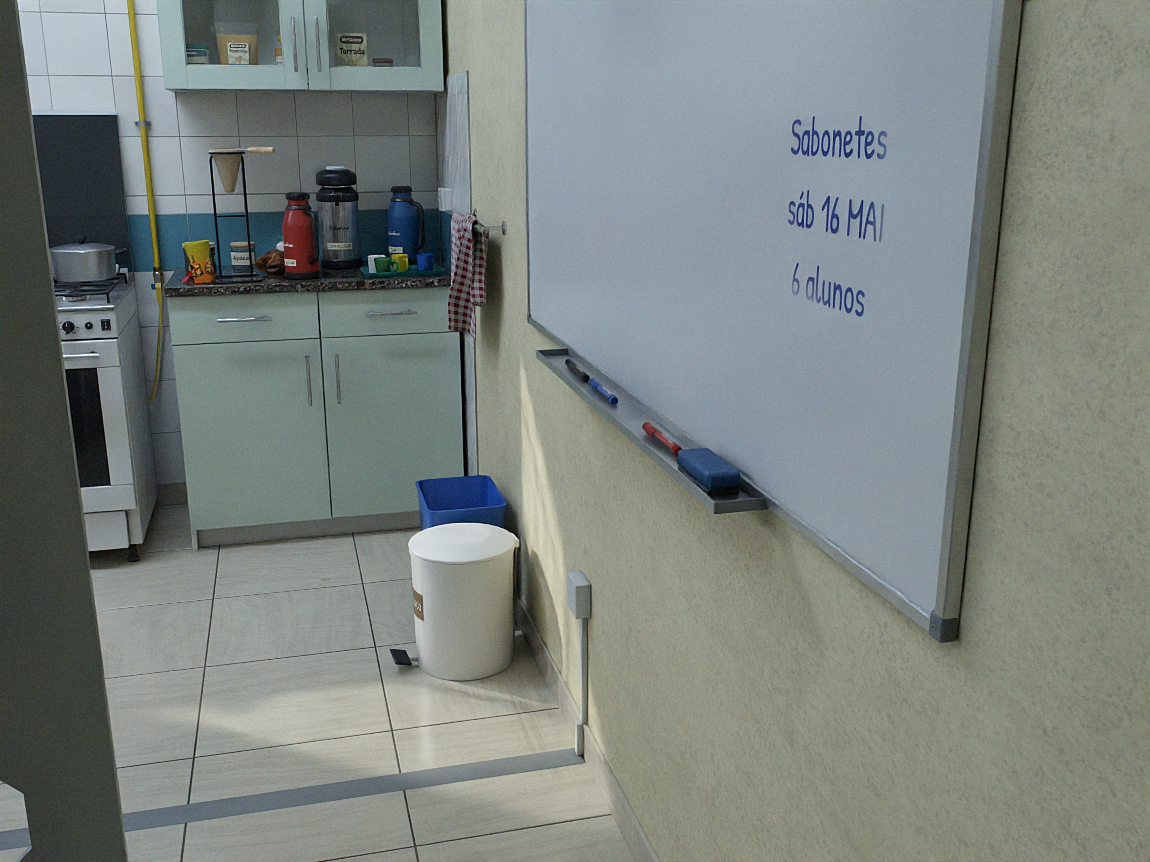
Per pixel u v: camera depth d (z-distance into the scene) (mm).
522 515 3040
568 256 2296
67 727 122
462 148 3525
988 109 913
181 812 2296
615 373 2025
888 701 1178
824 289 1220
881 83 1077
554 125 2332
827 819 1340
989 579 989
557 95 2290
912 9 1017
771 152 1326
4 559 116
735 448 1499
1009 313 935
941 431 1020
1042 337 897
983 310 955
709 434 1589
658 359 1784
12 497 114
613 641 2224
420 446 3801
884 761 1195
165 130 3821
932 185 1006
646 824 2089
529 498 2932
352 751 2530
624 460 2060
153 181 3853
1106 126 811
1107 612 846
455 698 2763
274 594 3374
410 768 2463
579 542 2438
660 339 1768
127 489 3496
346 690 2803
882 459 1126
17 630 118
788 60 1266
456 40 3539
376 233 4096
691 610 1760
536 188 2534
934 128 996
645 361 1850
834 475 1228
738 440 1487
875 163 1098
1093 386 844
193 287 3460
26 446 113
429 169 4084
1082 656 877
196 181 3889
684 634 1801
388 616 3222
